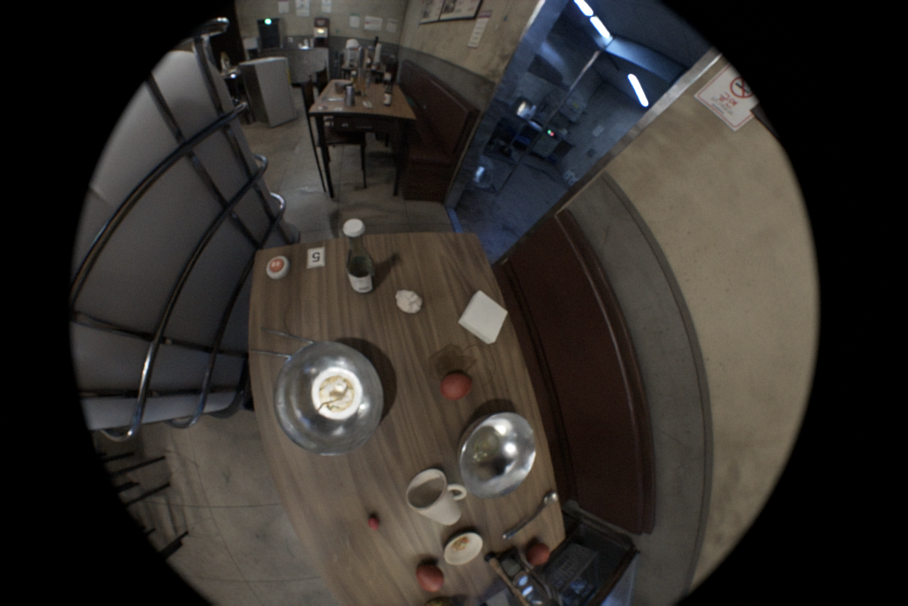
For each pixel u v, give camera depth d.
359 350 0.361
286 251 0.368
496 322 0.459
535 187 2.690
